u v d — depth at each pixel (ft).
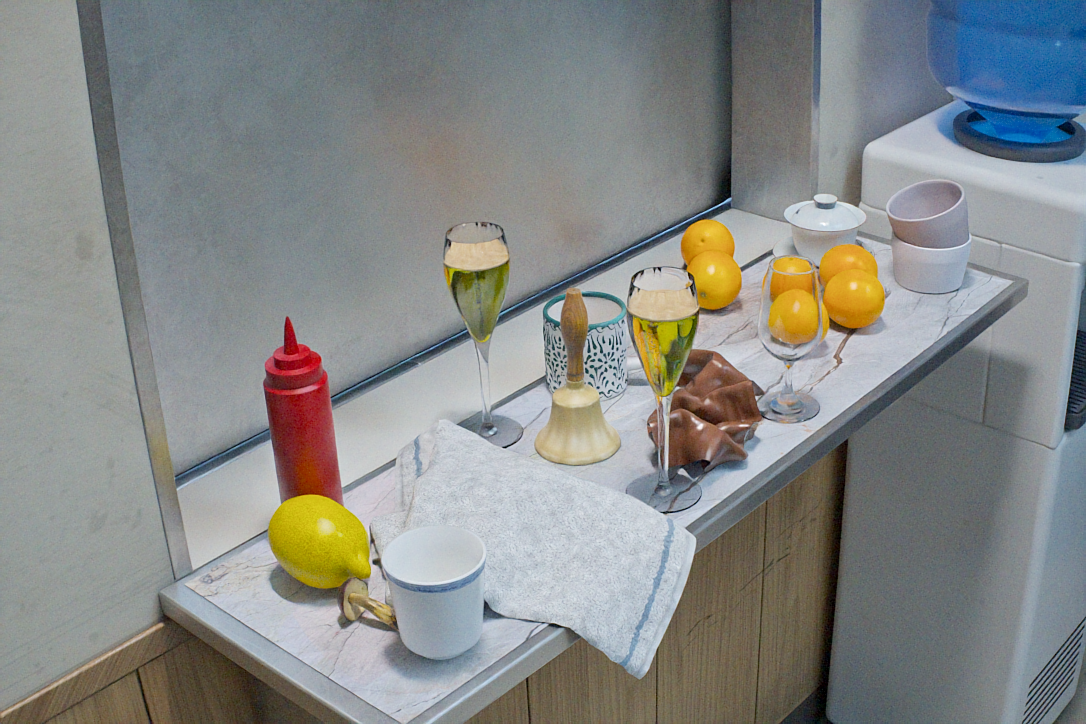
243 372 4.647
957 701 6.891
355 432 4.785
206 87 4.213
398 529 4.125
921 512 6.637
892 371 4.991
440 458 4.341
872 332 5.261
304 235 4.676
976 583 6.559
